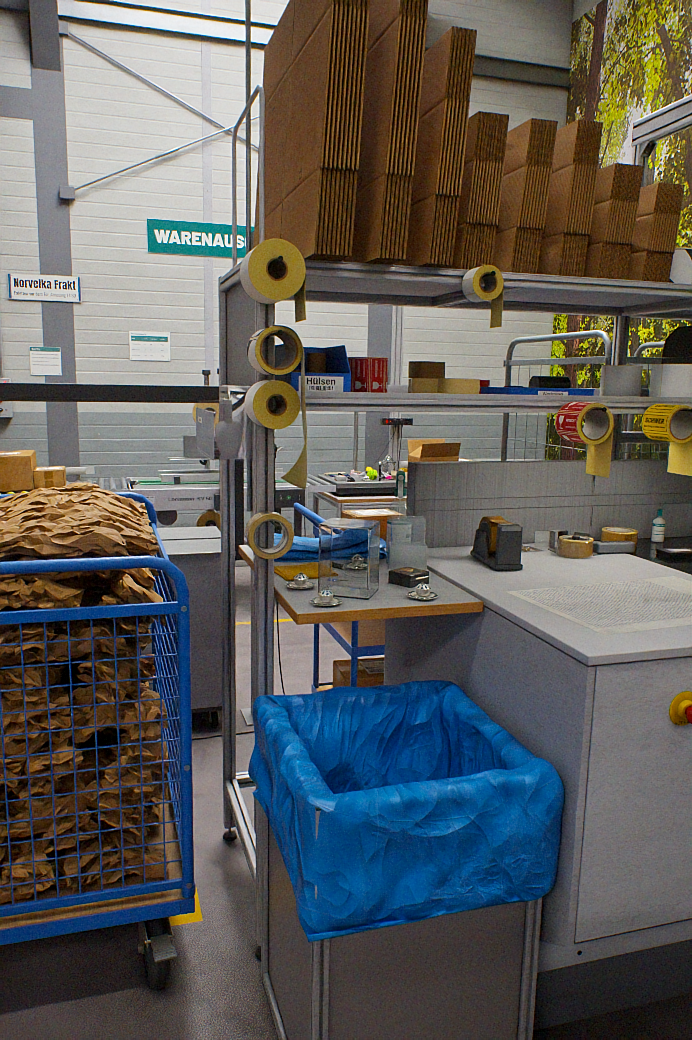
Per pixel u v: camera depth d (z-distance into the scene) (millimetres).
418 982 1581
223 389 2341
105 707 1916
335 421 6585
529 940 1626
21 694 1786
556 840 1587
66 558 1808
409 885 1503
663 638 1605
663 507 2668
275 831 1759
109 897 1876
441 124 1808
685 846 1650
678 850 1647
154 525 2741
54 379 5905
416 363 2337
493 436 7023
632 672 1533
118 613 1766
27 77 5518
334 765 1922
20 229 5670
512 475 2484
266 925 1990
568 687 1566
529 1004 1665
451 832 1506
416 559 2295
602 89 6212
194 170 5934
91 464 6090
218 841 2648
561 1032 1890
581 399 2093
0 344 5741
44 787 1848
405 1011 1584
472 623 1966
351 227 1753
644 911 1649
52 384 3271
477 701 1954
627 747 1561
